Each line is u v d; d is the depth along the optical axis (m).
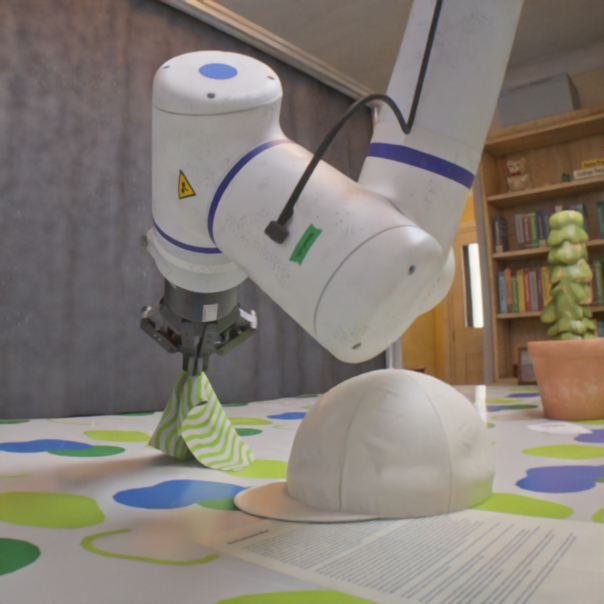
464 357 5.145
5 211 1.008
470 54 0.438
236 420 1.007
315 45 2.868
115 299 1.119
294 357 1.440
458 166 0.446
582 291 0.839
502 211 2.929
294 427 0.917
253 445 0.763
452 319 5.309
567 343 0.797
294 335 1.453
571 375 0.790
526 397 1.147
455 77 0.441
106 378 1.074
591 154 2.588
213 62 0.443
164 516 0.443
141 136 1.242
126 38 1.256
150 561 0.344
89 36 1.197
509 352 2.729
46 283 1.024
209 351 0.615
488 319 2.917
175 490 0.527
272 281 0.371
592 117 2.398
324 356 1.512
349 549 0.355
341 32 2.726
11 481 0.533
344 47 2.871
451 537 0.359
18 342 0.974
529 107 2.643
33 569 0.321
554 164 2.737
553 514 0.377
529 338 2.698
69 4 1.167
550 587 0.255
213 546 0.372
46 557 0.343
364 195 0.362
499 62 0.444
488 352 2.882
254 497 0.485
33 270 1.015
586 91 2.676
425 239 0.329
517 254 2.614
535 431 0.736
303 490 0.463
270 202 0.373
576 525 0.343
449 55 0.443
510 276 2.654
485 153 2.896
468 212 5.364
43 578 0.308
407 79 0.467
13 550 0.350
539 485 0.463
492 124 3.083
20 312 0.987
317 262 0.340
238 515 0.446
